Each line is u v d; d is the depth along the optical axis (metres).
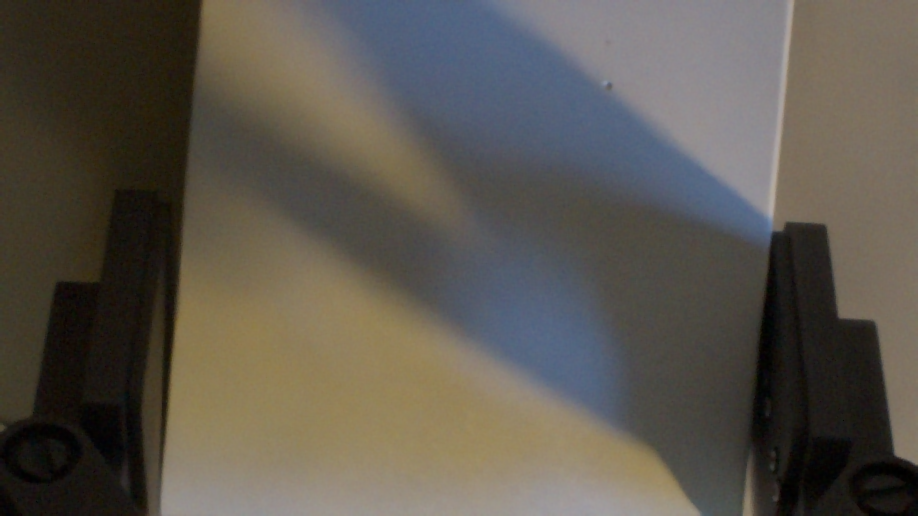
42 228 0.340
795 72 0.331
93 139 0.337
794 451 0.291
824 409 0.290
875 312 0.337
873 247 0.335
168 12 0.333
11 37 0.335
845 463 0.291
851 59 0.330
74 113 0.337
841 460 0.290
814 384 0.293
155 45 0.334
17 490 0.279
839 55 0.330
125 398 0.288
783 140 0.333
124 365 0.289
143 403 0.290
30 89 0.337
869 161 0.333
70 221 0.340
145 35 0.334
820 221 0.335
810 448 0.289
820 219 0.334
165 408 0.318
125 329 0.293
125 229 0.304
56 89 0.336
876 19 0.329
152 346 0.297
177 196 0.338
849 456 0.296
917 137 0.332
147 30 0.334
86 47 0.335
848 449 0.289
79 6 0.334
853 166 0.333
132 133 0.337
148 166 0.338
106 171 0.338
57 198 0.339
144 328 0.295
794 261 0.306
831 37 0.330
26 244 0.341
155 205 0.309
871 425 0.300
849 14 0.329
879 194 0.333
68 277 0.341
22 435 0.286
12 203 0.340
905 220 0.334
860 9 0.329
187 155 0.337
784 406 0.296
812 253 0.308
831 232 0.335
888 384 0.339
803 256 0.307
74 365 0.300
